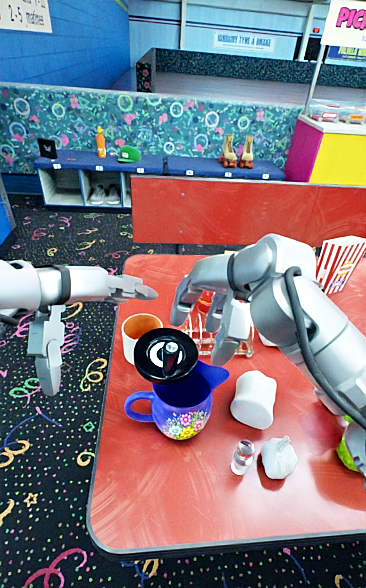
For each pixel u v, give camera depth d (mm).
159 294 832
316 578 976
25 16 3574
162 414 470
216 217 1308
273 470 471
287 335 258
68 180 3012
